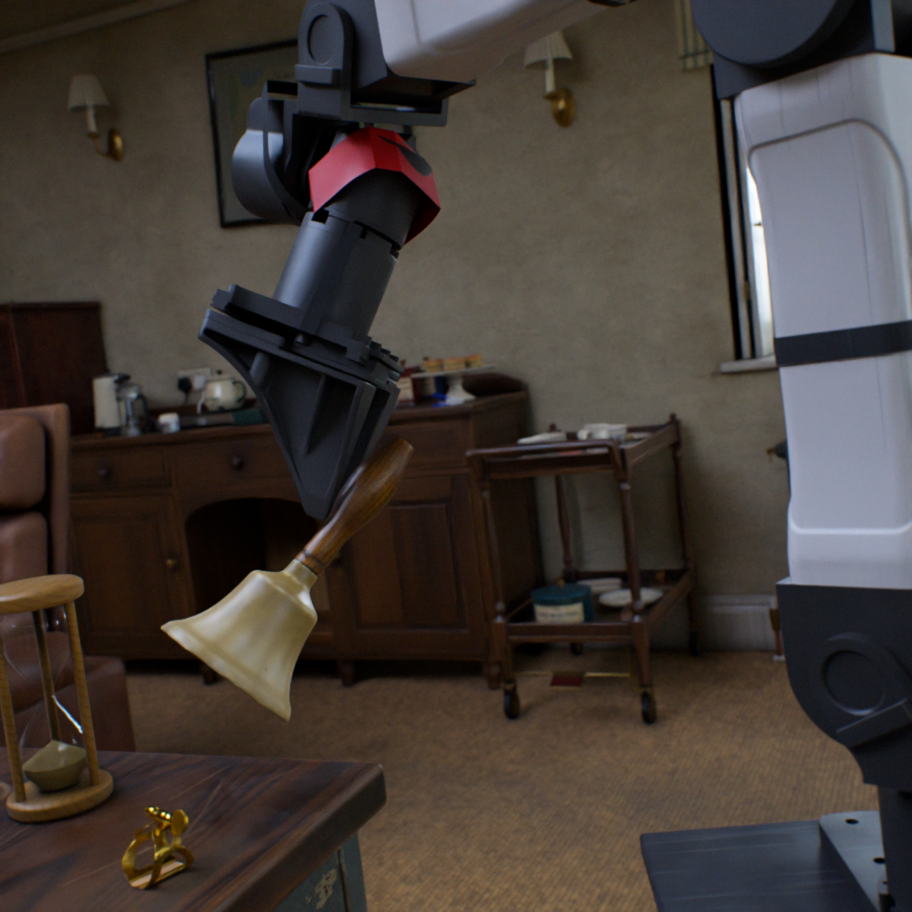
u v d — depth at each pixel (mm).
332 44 588
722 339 3501
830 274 437
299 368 622
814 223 438
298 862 561
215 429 3721
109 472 3945
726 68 444
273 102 662
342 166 614
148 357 4409
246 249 4159
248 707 3616
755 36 422
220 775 657
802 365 451
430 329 3900
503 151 3705
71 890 535
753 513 3536
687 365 3556
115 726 2259
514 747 2980
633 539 2974
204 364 4307
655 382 3604
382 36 571
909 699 424
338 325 599
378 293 631
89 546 4040
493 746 3005
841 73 414
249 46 4035
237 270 4187
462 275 3824
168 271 4314
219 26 4073
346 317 618
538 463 3051
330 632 3752
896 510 430
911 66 432
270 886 539
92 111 4210
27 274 4595
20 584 642
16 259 4606
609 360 3656
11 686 2011
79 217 4448
